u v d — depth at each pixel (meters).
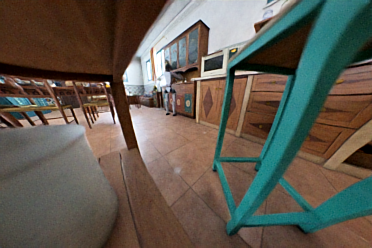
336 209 0.226
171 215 0.248
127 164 0.439
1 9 0.084
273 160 0.153
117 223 0.216
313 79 0.093
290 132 0.125
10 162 0.081
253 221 0.265
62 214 0.112
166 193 0.475
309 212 0.272
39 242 0.097
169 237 0.199
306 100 0.103
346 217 0.219
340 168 0.562
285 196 0.434
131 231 0.203
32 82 0.814
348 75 0.461
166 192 0.481
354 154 0.528
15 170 0.080
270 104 0.825
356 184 0.201
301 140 0.123
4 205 0.079
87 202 0.148
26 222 0.089
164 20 2.239
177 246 0.183
